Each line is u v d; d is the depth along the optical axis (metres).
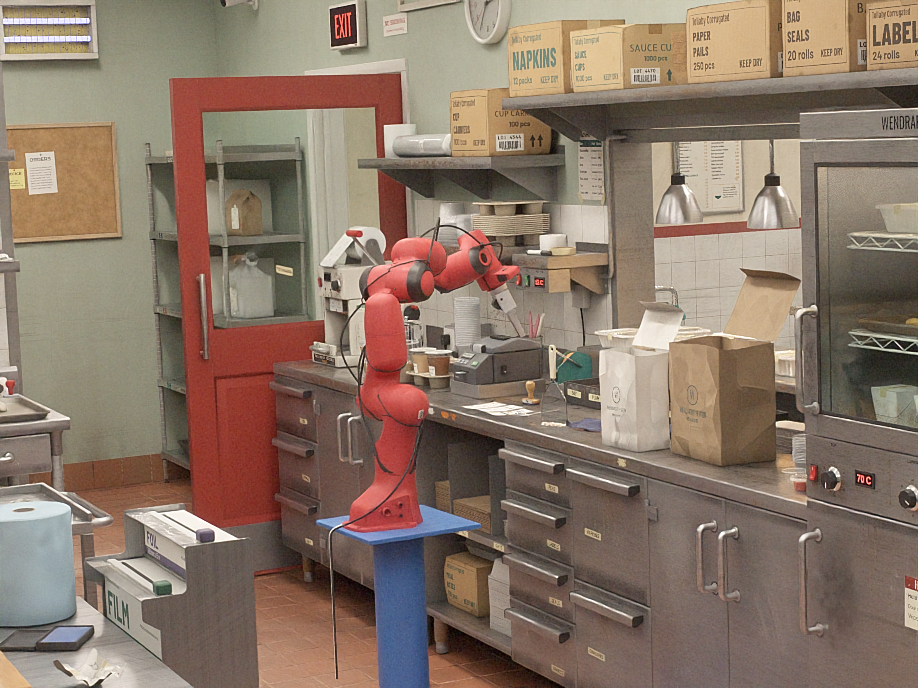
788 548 4.366
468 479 6.192
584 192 6.459
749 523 4.501
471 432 6.419
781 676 4.434
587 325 6.529
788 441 4.996
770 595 4.447
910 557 3.897
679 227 9.788
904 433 3.882
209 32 9.803
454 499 6.175
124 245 9.693
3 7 9.305
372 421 6.556
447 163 6.750
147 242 9.747
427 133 7.577
